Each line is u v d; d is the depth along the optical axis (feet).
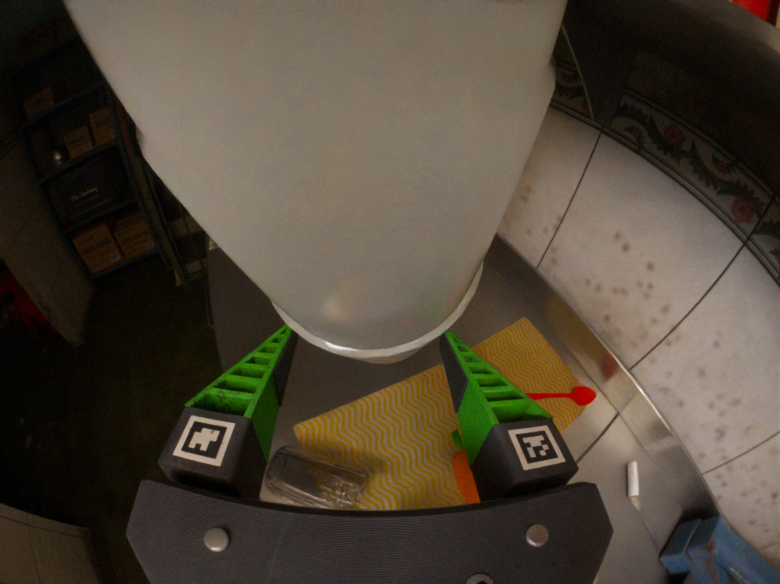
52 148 2.723
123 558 1.754
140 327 4.309
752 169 0.459
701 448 0.823
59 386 3.043
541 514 0.171
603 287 1.301
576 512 0.168
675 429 0.985
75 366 3.418
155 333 4.297
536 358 1.509
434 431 1.207
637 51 0.665
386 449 1.136
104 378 3.483
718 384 0.758
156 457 2.960
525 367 1.466
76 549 1.274
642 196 0.965
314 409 1.220
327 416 1.204
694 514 0.755
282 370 0.373
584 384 1.417
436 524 0.168
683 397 0.943
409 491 1.023
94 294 4.568
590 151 1.118
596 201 1.193
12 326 3.302
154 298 4.793
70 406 2.915
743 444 0.588
